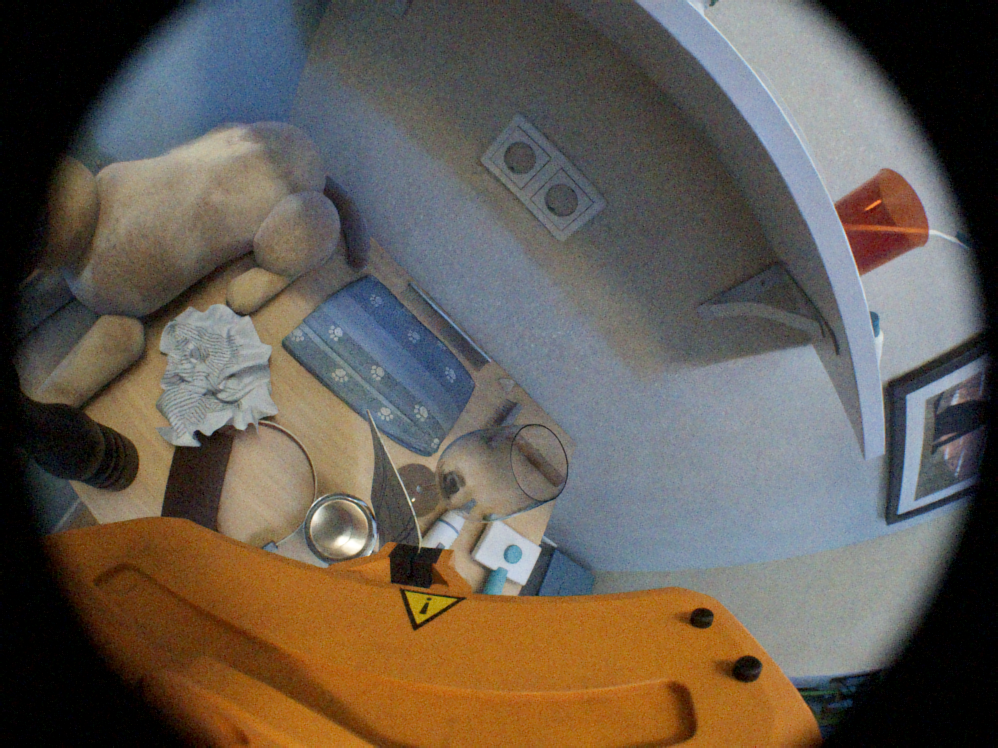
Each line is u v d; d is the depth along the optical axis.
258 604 0.052
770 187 0.136
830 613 0.366
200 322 0.270
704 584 0.704
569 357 0.488
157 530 0.063
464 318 0.529
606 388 0.494
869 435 0.151
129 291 0.163
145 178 0.143
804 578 0.483
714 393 0.408
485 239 0.418
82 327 0.168
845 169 0.165
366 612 0.061
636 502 0.659
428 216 0.428
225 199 0.223
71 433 0.093
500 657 0.051
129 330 0.181
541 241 0.387
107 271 0.137
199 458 0.215
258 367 0.293
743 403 0.393
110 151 0.152
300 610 0.055
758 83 0.084
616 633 0.057
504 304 0.476
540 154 0.306
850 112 0.127
